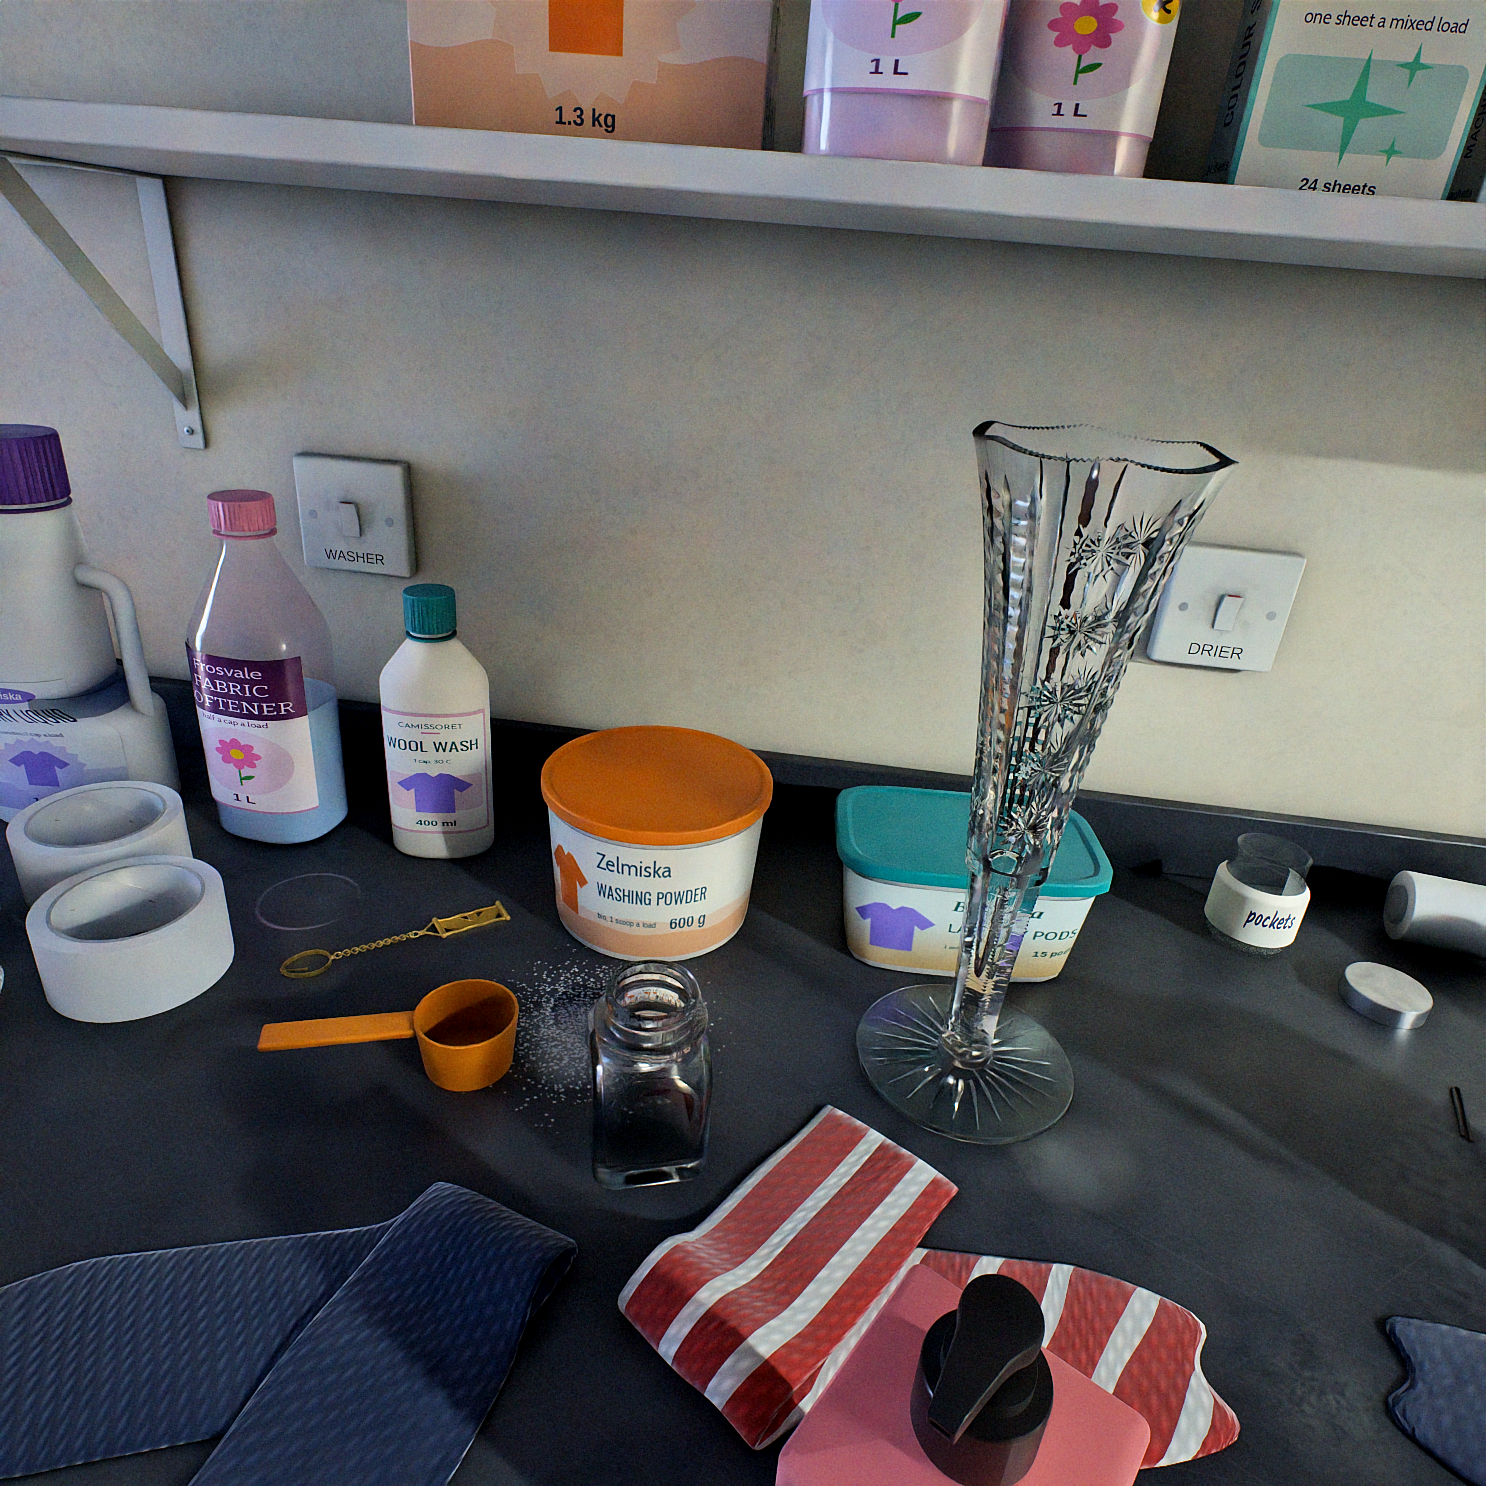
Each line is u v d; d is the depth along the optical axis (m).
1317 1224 0.495
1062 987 0.650
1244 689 0.736
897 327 0.661
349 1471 0.359
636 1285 0.419
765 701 0.787
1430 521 0.671
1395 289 0.617
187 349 0.722
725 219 0.646
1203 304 0.633
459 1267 0.422
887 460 0.698
